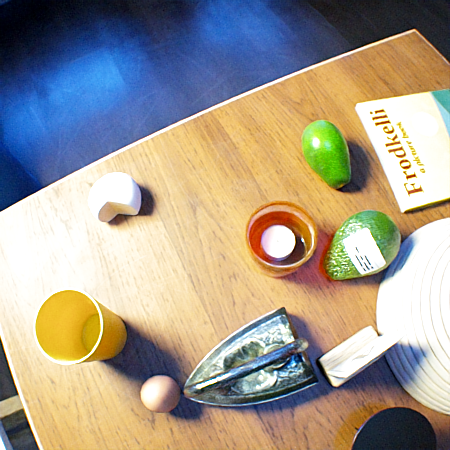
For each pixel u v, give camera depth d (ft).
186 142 1.702
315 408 1.245
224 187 1.602
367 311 1.362
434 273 1.182
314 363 1.308
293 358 1.195
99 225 1.580
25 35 5.748
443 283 1.139
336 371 1.115
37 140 4.802
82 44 5.462
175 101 4.836
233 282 1.447
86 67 5.244
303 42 5.103
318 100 1.741
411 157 1.549
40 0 6.138
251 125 1.711
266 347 1.208
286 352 1.008
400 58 1.822
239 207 1.563
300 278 1.433
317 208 1.535
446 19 5.216
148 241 1.536
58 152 4.688
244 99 1.772
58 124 4.869
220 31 5.298
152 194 1.615
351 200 1.537
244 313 1.399
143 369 1.344
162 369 1.340
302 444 1.198
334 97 1.743
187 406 1.282
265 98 1.765
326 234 1.491
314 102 1.738
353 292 1.394
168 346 1.372
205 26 5.367
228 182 1.610
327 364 1.225
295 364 1.188
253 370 0.991
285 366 1.189
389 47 1.857
